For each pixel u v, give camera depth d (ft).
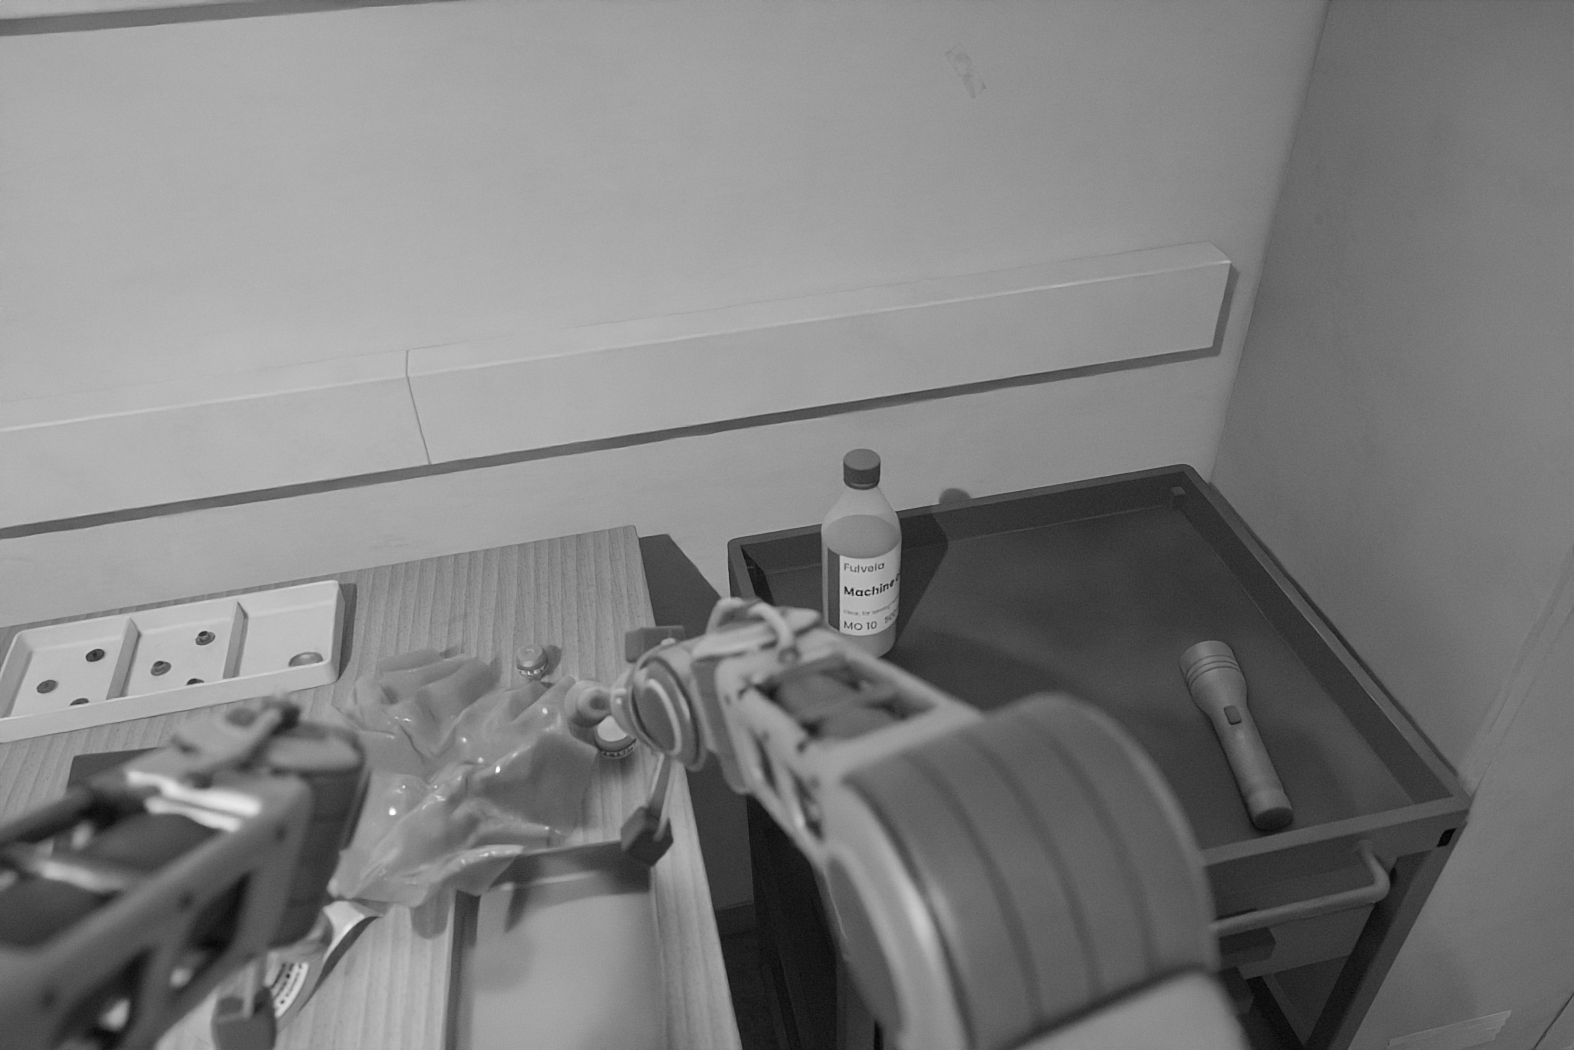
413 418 3.570
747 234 3.619
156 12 2.916
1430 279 3.315
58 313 3.305
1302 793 3.092
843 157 3.537
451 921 2.655
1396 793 3.085
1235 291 4.171
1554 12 2.797
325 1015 2.616
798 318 3.677
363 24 3.031
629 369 3.633
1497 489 3.199
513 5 3.081
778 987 5.184
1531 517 3.101
